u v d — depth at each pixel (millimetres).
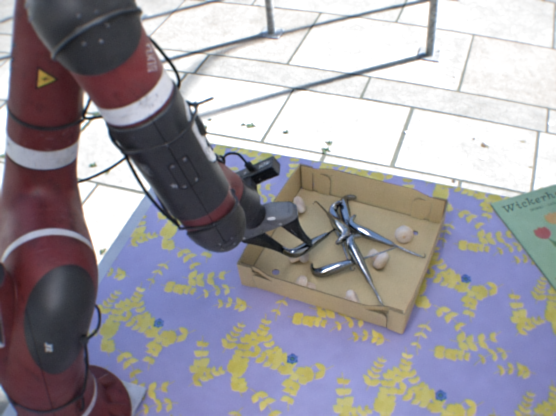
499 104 2966
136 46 619
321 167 1453
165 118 688
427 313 1164
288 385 1085
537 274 1205
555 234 1261
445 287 1201
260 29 3577
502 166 2670
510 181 2605
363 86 3124
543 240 1252
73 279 801
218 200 819
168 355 1142
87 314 820
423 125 2888
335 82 3162
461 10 3611
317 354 1123
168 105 687
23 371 818
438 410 1031
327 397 1064
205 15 3745
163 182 759
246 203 1045
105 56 602
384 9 3655
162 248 1319
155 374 1116
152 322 1193
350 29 3513
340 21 3582
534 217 1296
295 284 1148
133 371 1123
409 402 1045
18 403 884
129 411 1048
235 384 1093
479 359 1090
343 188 1362
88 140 2988
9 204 872
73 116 831
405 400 1049
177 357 1138
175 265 1285
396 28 3495
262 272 1171
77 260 819
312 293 1148
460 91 3056
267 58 3357
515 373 1064
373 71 3209
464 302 1174
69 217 871
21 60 759
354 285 1217
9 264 808
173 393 1088
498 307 1160
